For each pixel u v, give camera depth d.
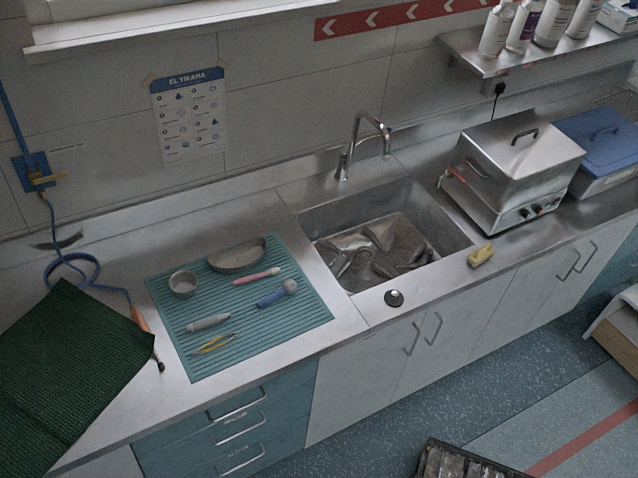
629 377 2.587
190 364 1.450
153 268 1.655
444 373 2.357
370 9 1.628
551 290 2.298
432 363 2.176
